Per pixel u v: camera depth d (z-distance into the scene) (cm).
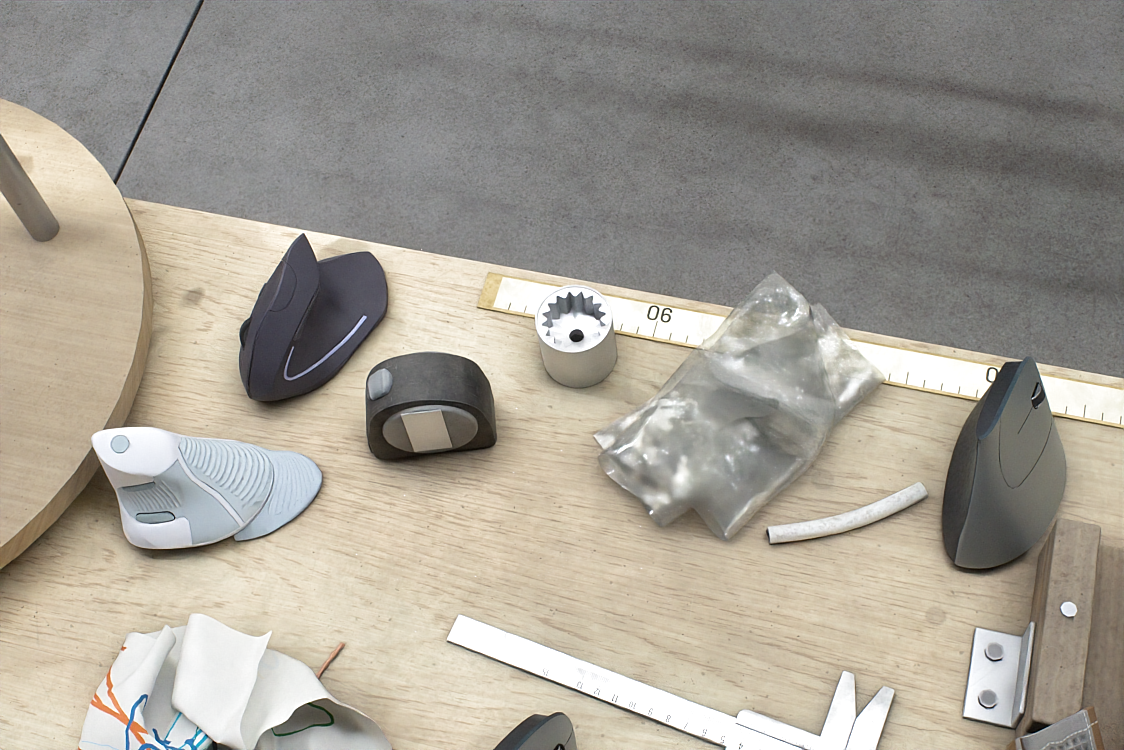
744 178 207.1
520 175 210.2
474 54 220.9
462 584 86.1
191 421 92.4
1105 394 88.4
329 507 89.0
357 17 226.0
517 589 85.7
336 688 83.8
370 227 208.0
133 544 87.5
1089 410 88.0
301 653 84.9
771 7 220.9
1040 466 83.8
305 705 83.0
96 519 89.7
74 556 88.7
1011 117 208.5
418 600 85.8
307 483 89.0
